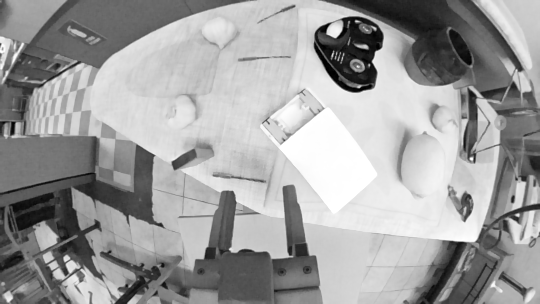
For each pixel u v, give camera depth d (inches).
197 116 8.93
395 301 54.53
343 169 8.14
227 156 9.33
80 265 63.93
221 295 2.70
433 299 50.81
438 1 3.84
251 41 7.86
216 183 9.65
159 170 46.94
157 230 51.21
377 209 9.48
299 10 7.12
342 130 7.77
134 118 8.99
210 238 4.69
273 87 8.47
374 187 9.23
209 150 8.77
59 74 37.58
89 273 63.65
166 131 9.15
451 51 3.48
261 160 9.29
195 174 9.62
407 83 7.73
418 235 9.85
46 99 40.71
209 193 47.60
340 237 12.52
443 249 48.72
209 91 8.56
